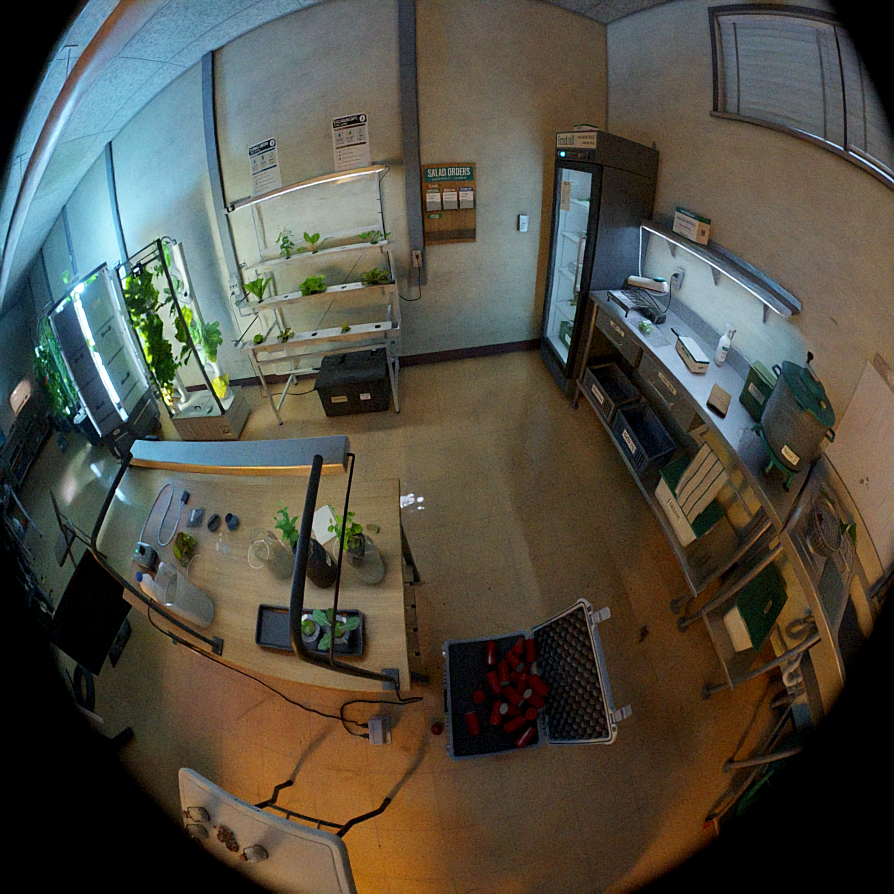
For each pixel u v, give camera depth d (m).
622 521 1.463
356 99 1.618
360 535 0.609
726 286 1.112
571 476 1.781
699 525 0.946
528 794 0.418
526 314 2.759
